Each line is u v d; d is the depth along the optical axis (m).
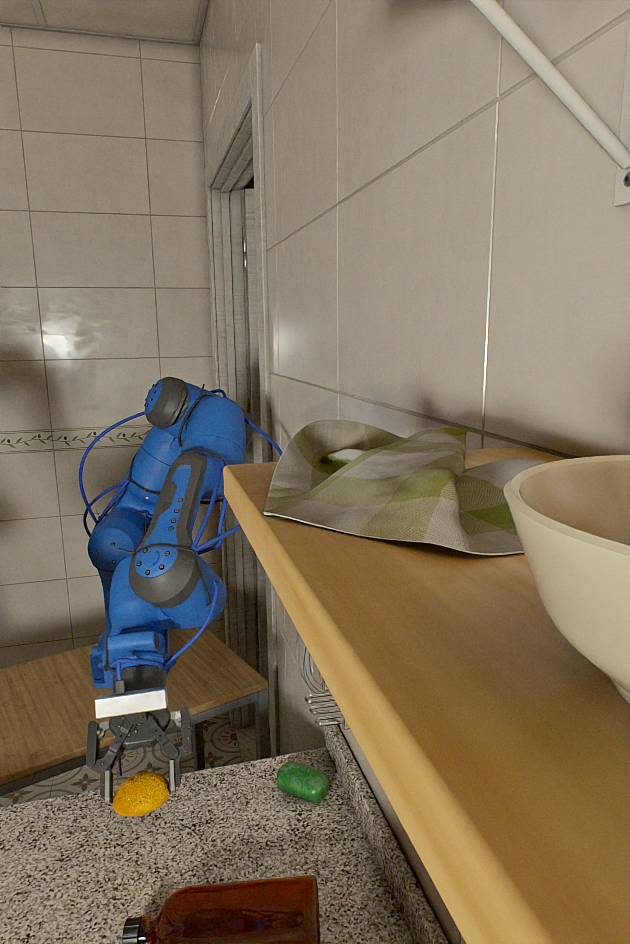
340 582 0.213
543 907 0.092
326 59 0.849
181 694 1.350
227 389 2.280
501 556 0.236
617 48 0.353
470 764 0.123
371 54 0.697
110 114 2.155
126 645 0.865
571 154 0.395
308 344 1.039
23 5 1.907
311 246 0.982
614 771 0.121
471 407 0.537
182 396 1.148
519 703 0.143
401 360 0.674
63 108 2.116
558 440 0.427
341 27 0.785
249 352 2.251
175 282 2.319
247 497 0.327
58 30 2.056
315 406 1.022
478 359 0.520
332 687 0.181
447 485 0.260
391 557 0.237
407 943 0.701
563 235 0.408
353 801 0.898
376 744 0.147
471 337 0.529
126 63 2.137
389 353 0.705
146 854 0.826
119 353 2.319
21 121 2.092
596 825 0.107
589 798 0.114
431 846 0.119
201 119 2.231
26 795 2.205
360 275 0.778
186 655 1.514
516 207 0.455
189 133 2.230
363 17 0.713
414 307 0.633
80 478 1.235
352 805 0.907
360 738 0.159
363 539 0.257
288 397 1.207
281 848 0.833
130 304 2.294
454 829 0.110
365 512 0.276
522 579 0.214
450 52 0.531
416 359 0.637
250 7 1.305
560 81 0.319
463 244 0.531
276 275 1.238
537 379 0.445
